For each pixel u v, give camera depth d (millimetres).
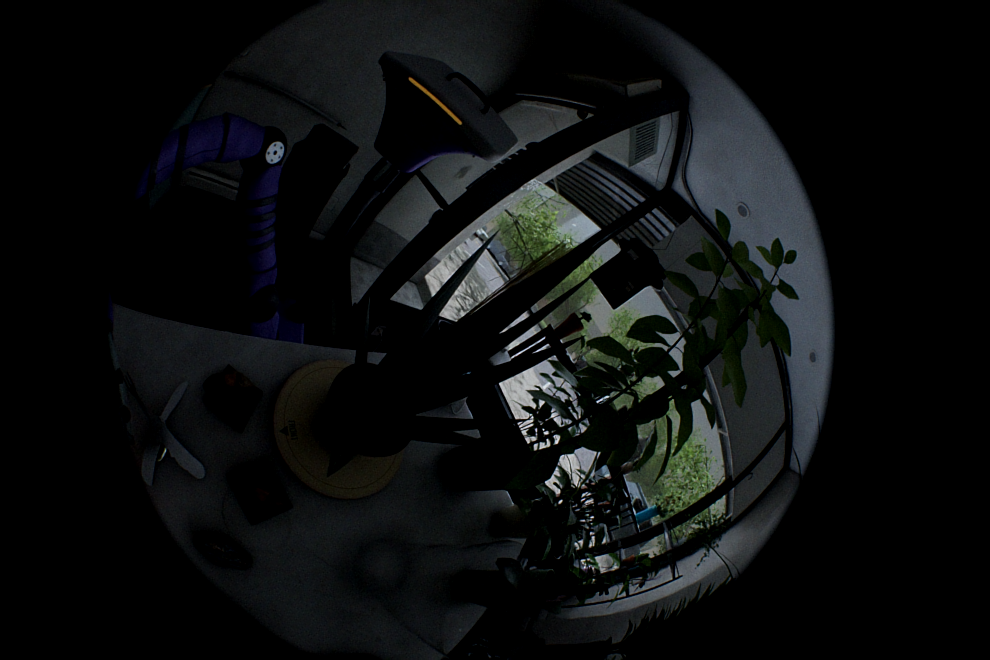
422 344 1301
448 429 120
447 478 385
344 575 90
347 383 224
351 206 354
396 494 270
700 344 160
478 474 340
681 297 850
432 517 282
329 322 1100
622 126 388
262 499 77
